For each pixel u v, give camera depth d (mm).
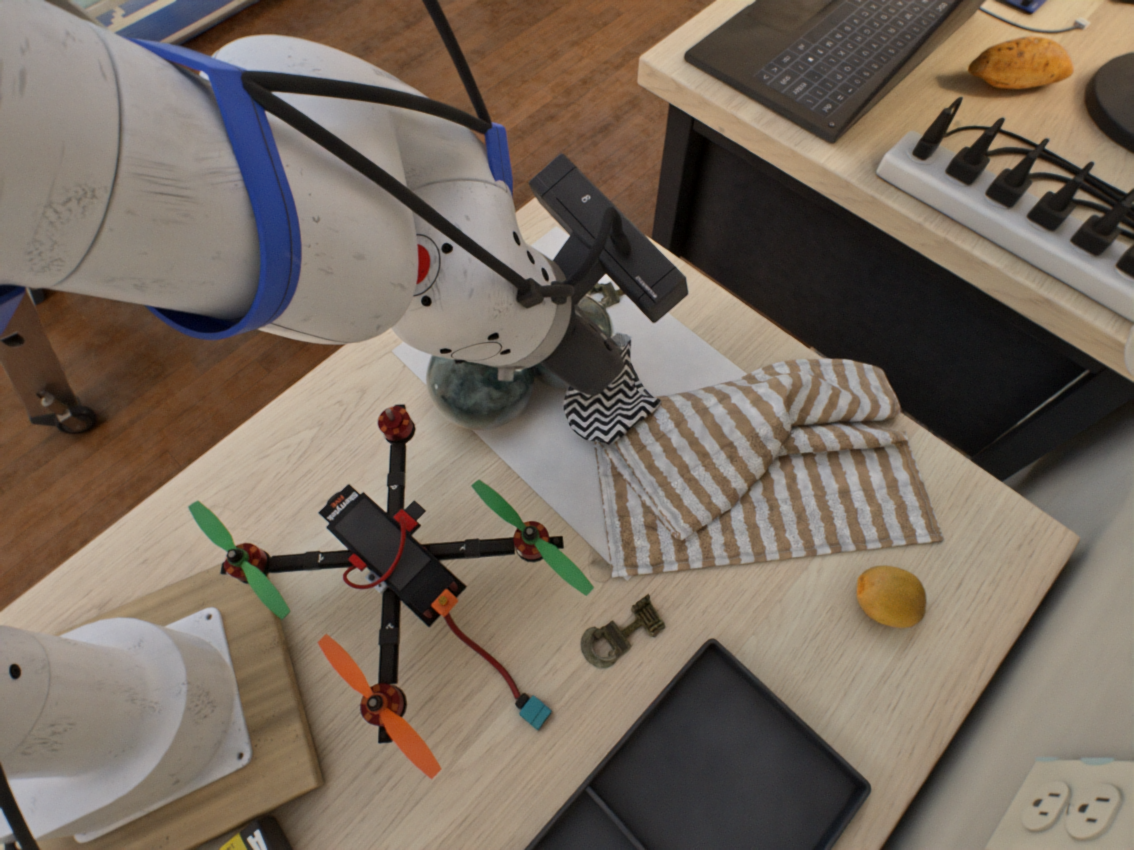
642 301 397
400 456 565
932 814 492
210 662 502
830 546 584
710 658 545
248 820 489
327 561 526
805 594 570
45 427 1512
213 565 590
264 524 606
